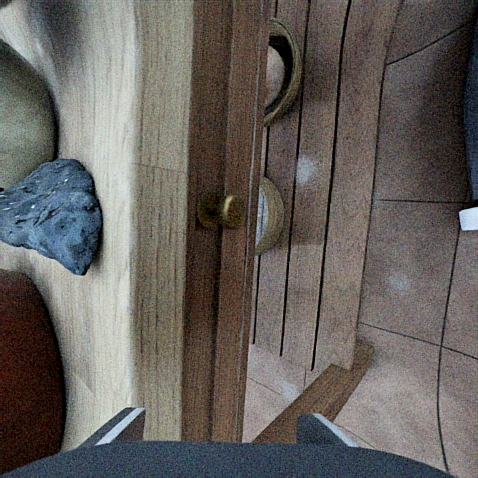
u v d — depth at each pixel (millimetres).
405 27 772
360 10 657
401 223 793
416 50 754
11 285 274
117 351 173
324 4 710
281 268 839
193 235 249
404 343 802
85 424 219
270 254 864
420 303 770
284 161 813
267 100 757
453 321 722
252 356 1198
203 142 256
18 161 213
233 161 279
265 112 807
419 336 774
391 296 821
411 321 787
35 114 209
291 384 1073
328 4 704
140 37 145
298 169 784
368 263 862
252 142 302
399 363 813
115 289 169
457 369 728
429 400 772
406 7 776
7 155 208
